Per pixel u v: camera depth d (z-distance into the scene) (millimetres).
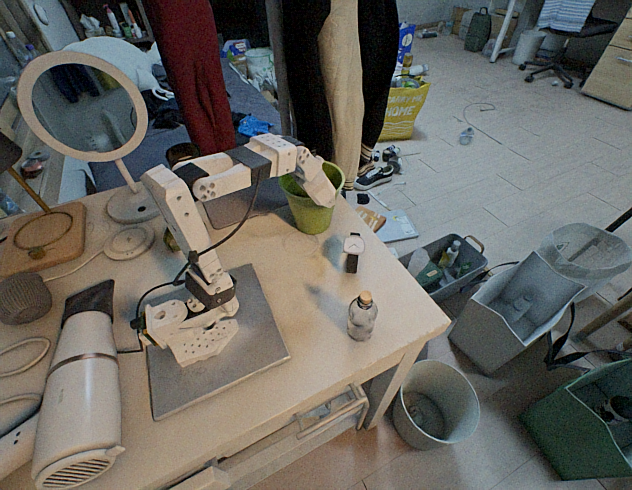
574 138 2186
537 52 3206
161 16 483
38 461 297
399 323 464
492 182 1874
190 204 288
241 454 929
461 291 1177
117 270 551
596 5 2756
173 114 1876
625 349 1075
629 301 991
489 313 977
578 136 2202
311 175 409
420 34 3907
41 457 298
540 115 2433
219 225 616
